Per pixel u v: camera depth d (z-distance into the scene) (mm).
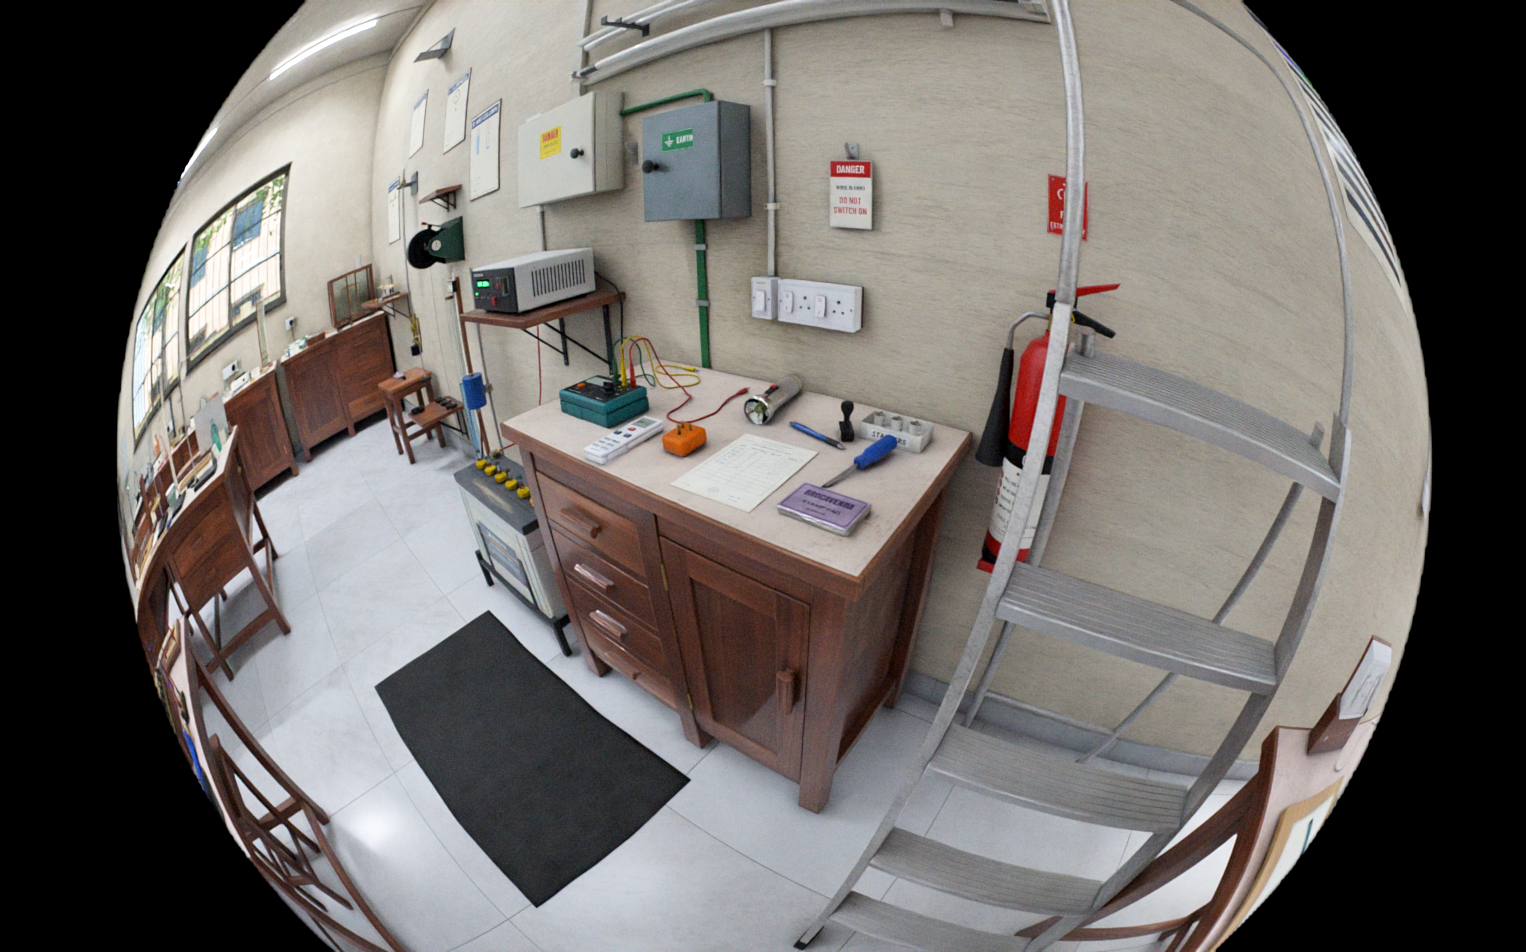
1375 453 295
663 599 953
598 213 1317
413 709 1173
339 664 1236
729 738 1085
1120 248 659
